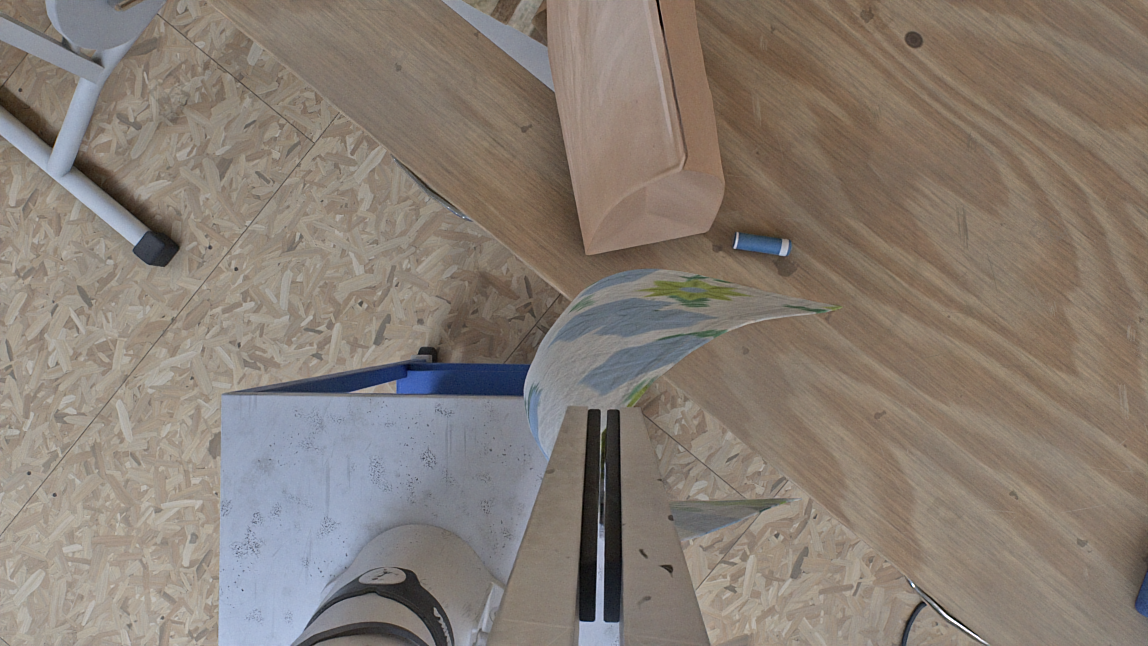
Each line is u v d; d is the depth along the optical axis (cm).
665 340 17.8
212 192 149.8
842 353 63.0
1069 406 62.1
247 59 149.3
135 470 151.0
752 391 63.4
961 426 62.5
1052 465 62.2
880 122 62.7
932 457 62.7
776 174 63.2
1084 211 61.9
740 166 63.4
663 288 27.8
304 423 70.6
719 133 63.4
